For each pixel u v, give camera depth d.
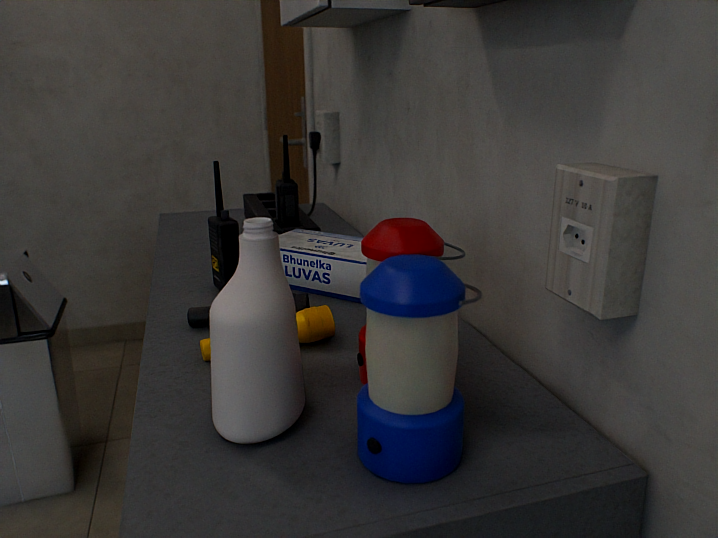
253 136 2.791
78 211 2.665
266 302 0.511
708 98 0.426
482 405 0.599
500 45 0.690
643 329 0.511
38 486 1.790
